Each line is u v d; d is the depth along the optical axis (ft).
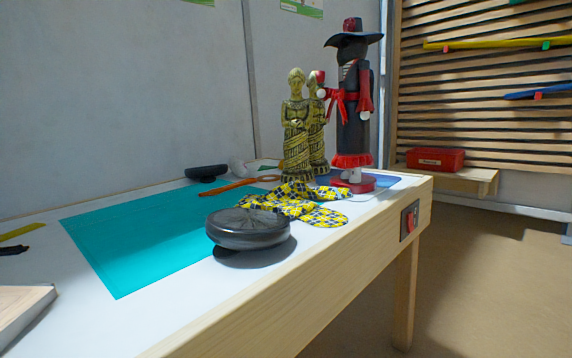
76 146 2.398
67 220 1.867
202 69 3.121
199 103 3.151
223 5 3.198
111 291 1.076
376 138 6.317
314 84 2.453
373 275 1.701
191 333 0.837
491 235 4.714
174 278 1.138
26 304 0.935
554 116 4.105
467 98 4.912
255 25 3.551
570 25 3.798
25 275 1.235
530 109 4.376
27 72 2.121
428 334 2.847
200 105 3.163
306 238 1.400
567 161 4.118
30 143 2.187
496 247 4.343
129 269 1.222
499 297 3.289
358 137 1.922
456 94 4.890
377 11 5.613
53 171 2.311
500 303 3.196
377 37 1.874
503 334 2.788
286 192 1.938
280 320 1.112
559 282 3.473
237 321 0.946
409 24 5.151
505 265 3.882
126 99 2.622
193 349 0.833
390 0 5.514
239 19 3.373
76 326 0.911
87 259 1.333
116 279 1.153
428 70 5.106
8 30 2.020
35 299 0.960
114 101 2.555
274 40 3.807
